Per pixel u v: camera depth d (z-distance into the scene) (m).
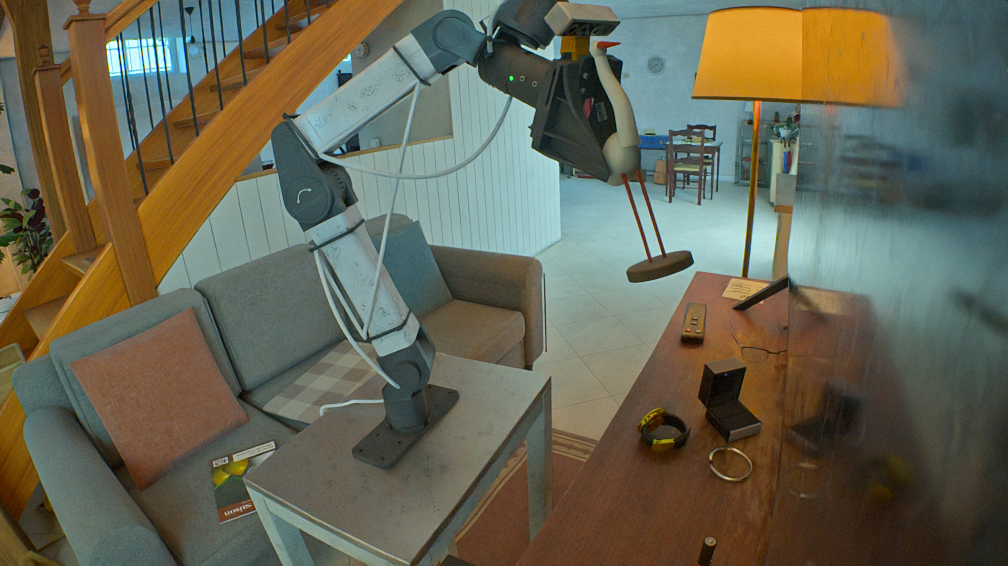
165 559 0.828
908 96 0.147
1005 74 0.071
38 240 4.030
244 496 1.103
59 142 1.743
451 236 3.189
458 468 0.621
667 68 7.245
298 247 1.846
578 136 0.467
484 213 3.488
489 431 0.693
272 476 0.609
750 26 1.136
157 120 2.509
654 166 7.952
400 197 2.721
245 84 1.809
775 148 5.339
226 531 0.994
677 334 0.935
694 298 1.093
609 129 0.507
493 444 0.664
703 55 1.302
